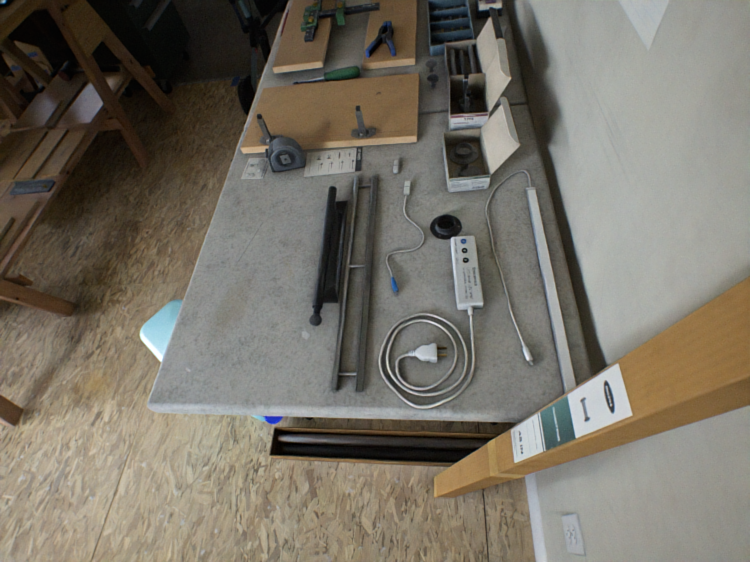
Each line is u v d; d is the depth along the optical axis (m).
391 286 0.765
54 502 1.381
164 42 2.546
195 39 3.081
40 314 1.843
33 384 1.648
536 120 1.013
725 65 0.358
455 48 1.113
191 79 2.762
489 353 0.667
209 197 2.093
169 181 2.213
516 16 1.212
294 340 0.736
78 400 1.577
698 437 0.410
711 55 0.375
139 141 2.259
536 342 0.665
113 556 1.264
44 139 2.012
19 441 1.522
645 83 0.492
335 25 1.340
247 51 2.858
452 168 0.905
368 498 1.242
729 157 0.356
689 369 0.294
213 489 1.325
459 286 0.716
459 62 1.118
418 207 0.860
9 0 1.572
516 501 1.179
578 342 0.655
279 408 0.674
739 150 0.344
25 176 1.865
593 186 0.662
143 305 1.779
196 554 1.232
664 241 0.461
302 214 0.901
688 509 0.430
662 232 0.465
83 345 1.714
